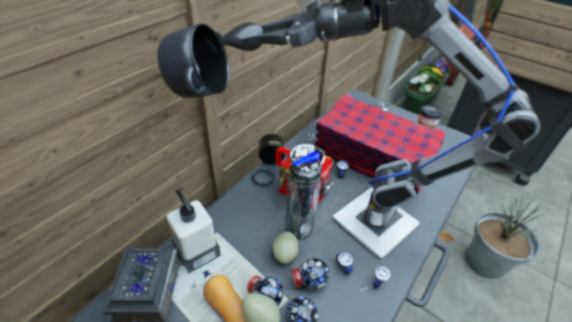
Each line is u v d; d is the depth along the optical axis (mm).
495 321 1295
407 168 782
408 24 532
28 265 700
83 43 592
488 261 1347
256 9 904
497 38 1485
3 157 573
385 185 765
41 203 663
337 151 1038
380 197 776
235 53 913
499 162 1812
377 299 750
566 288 1406
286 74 1152
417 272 804
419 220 911
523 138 599
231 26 858
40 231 682
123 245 895
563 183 1849
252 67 991
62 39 567
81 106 637
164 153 861
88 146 688
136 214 884
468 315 1307
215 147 993
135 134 769
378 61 1831
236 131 1075
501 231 1380
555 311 1334
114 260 885
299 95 1288
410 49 2213
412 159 925
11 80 534
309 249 832
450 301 1344
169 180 922
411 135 1015
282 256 763
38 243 696
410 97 2185
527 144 1685
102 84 655
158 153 844
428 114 1078
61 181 676
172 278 702
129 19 639
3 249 638
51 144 627
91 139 687
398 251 840
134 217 883
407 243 857
